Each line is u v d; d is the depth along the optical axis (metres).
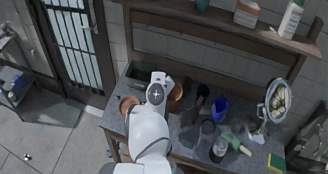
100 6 1.261
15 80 2.114
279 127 1.152
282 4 0.889
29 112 2.141
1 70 2.235
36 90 2.342
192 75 1.320
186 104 1.243
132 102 1.233
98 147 1.944
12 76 2.173
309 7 0.836
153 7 0.946
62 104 2.231
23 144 1.896
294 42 0.835
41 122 2.071
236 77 1.300
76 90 2.109
